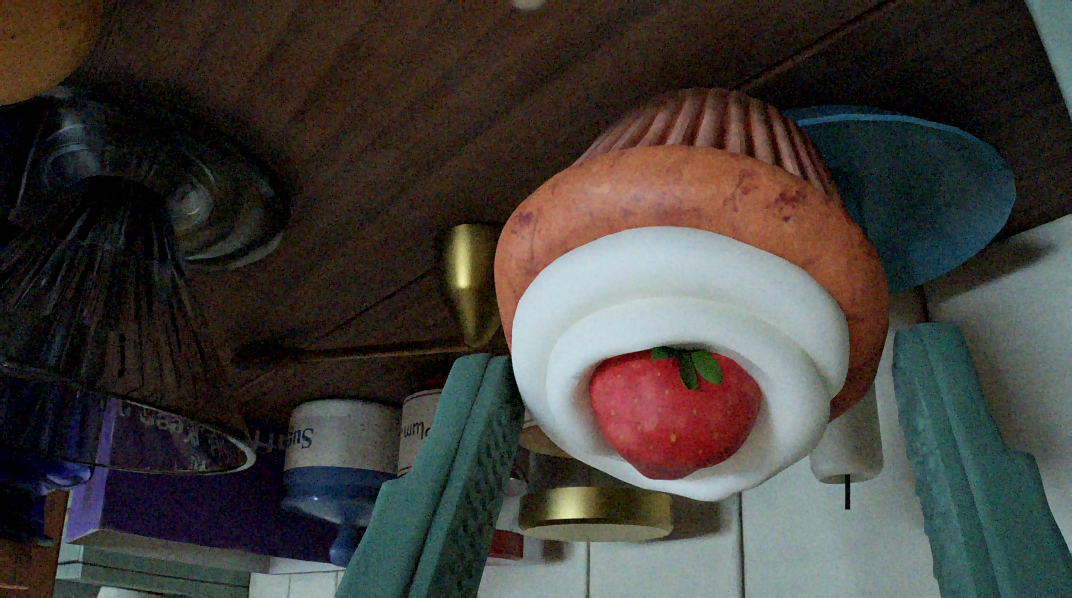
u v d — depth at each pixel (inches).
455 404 5.59
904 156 8.90
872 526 11.31
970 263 11.20
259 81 8.41
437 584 4.38
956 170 8.94
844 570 11.45
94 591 32.44
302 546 21.01
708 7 7.22
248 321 14.91
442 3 7.32
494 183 10.24
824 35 7.47
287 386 18.63
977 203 9.20
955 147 8.31
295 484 18.72
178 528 19.20
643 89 8.40
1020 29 7.04
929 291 11.66
